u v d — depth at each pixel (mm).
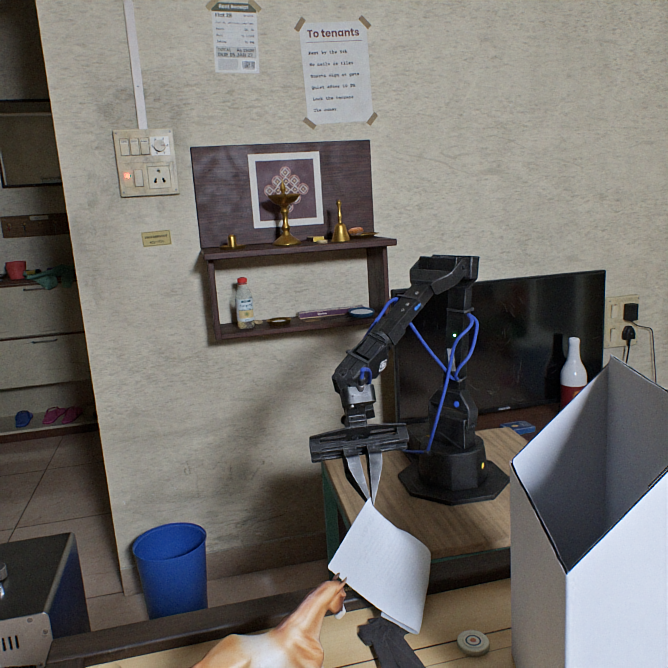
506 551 983
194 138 1854
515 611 752
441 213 2081
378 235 2045
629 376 650
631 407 649
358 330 2092
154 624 861
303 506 2169
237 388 2033
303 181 1942
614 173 2204
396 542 883
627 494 673
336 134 1950
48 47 1720
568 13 2051
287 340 2041
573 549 758
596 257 2252
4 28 3435
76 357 3520
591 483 740
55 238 3701
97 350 1906
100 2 1729
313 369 2081
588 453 732
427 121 2010
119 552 2046
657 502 498
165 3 1767
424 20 1946
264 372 2044
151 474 2020
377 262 1938
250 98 1870
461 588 929
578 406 721
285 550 2175
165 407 1989
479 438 1245
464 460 1182
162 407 1987
